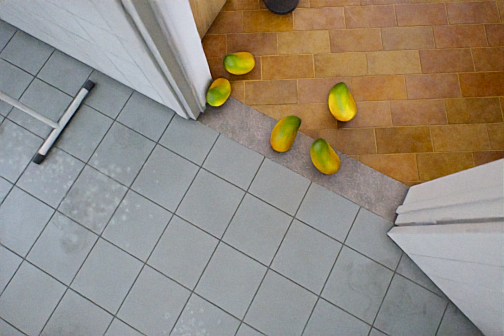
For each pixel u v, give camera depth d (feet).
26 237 3.691
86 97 4.063
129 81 3.792
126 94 4.063
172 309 3.494
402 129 3.899
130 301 3.520
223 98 3.740
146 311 3.495
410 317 3.436
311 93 4.023
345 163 3.819
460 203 2.518
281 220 3.685
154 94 3.746
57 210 3.762
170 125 3.961
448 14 4.232
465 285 2.857
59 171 3.857
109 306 3.512
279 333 3.424
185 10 2.556
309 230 3.655
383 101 3.986
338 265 3.567
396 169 3.792
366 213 3.686
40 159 3.826
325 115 3.955
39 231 3.704
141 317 3.482
